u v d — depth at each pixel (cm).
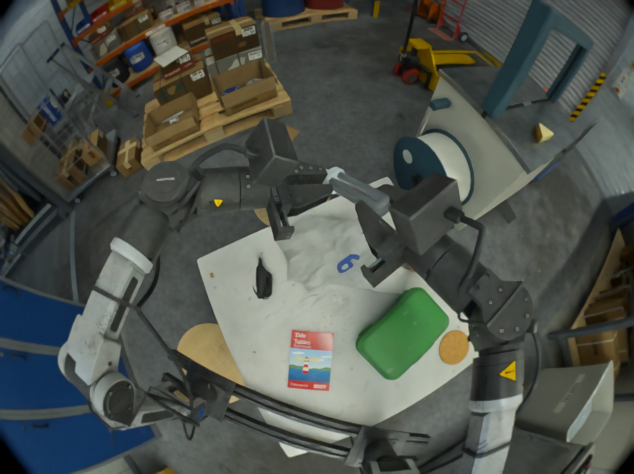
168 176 25.4
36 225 129.1
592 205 158.8
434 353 56.2
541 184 164.0
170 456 90.4
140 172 165.4
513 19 161.5
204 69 151.7
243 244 67.0
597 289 109.3
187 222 149.5
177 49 139.1
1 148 53.5
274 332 58.8
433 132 110.6
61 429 31.3
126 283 20.4
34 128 79.4
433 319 52.6
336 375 54.9
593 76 104.7
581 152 175.1
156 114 155.6
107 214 152.2
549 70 162.1
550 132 74.7
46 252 138.3
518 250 142.3
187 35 195.6
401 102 189.3
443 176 22.2
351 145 170.4
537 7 30.6
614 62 62.2
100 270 135.7
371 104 187.0
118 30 142.5
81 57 116.1
